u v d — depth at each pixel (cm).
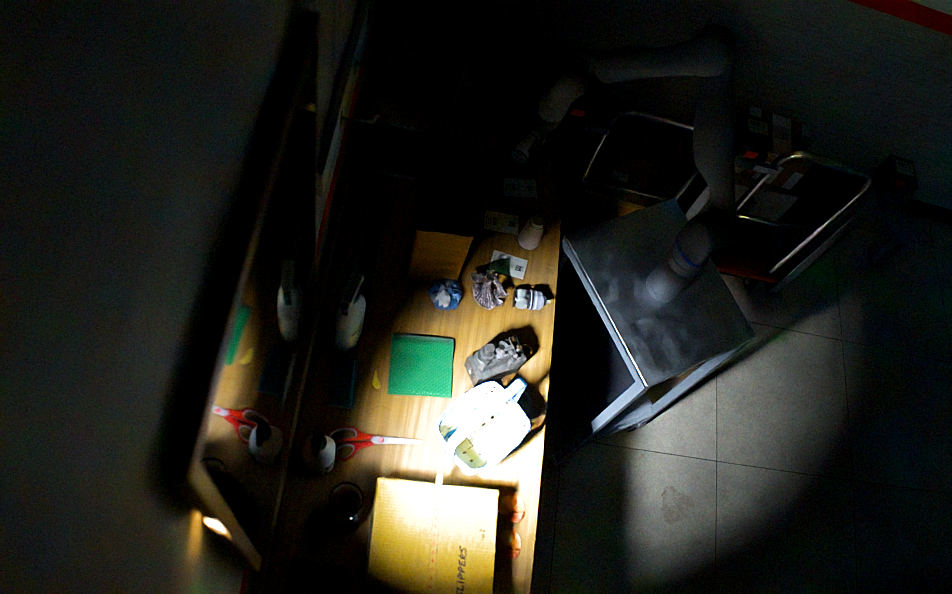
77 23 33.3
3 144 29.0
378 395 176.7
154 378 58.0
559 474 265.3
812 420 290.9
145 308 52.7
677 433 279.1
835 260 326.1
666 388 286.0
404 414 175.9
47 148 33.1
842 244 330.7
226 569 112.0
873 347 310.6
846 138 308.1
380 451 171.4
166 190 52.5
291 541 159.9
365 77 205.8
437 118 212.3
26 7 28.4
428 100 323.3
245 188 79.5
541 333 190.2
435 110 213.4
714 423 283.3
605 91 305.8
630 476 269.2
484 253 196.9
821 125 303.7
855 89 282.3
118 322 47.5
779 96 293.0
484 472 173.3
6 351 32.6
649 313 195.9
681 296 199.7
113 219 43.3
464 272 193.7
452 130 211.5
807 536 270.4
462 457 173.8
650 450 274.6
